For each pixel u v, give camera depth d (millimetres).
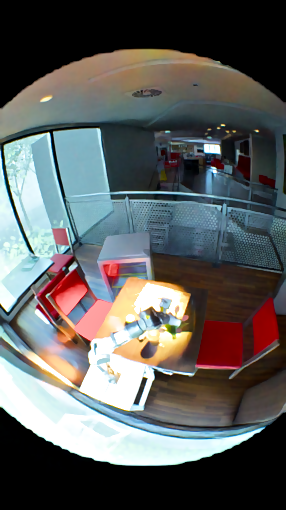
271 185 4790
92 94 1155
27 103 608
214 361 970
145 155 5769
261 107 1044
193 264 2596
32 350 1520
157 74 741
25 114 860
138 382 763
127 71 638
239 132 4618
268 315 822
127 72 661
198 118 2907
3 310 1771
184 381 1235
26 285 1463
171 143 20453
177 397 1103
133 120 3396
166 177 8561
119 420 879
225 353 998
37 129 1643
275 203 2620
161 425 819
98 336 997
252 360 789
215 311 1850
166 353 867
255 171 5139
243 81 432
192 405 1001
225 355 985
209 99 1497
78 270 1410
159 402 1082
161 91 1356
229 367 903
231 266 2440
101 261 1479
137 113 2653
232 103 1393
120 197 4725
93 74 616
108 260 1470
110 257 1512
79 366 1424
